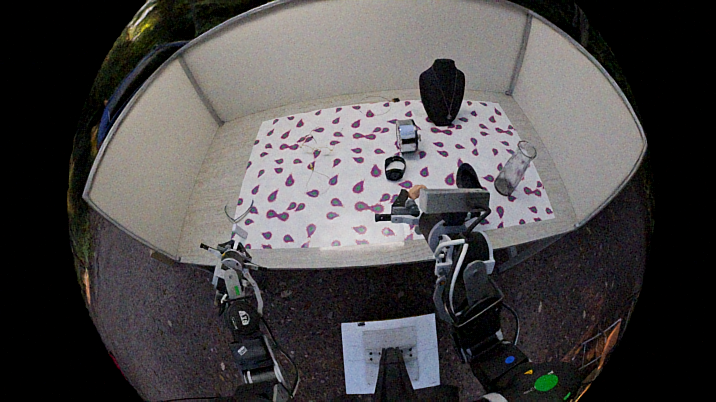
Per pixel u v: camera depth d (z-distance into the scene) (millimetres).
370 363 669
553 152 690
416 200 694
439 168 741
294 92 965
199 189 841
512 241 587
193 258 679
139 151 504
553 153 691
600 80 273
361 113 917
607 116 308
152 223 578
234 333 299
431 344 709
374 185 737
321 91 977
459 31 675
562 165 641
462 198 247
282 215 723
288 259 649
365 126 874
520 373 141
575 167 557
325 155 823
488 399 120
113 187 376
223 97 910
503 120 833
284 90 947
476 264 206
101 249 1719
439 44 749
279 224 708
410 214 337
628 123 193
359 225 677
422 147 792
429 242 280
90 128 2191
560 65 470
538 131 772
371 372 673
